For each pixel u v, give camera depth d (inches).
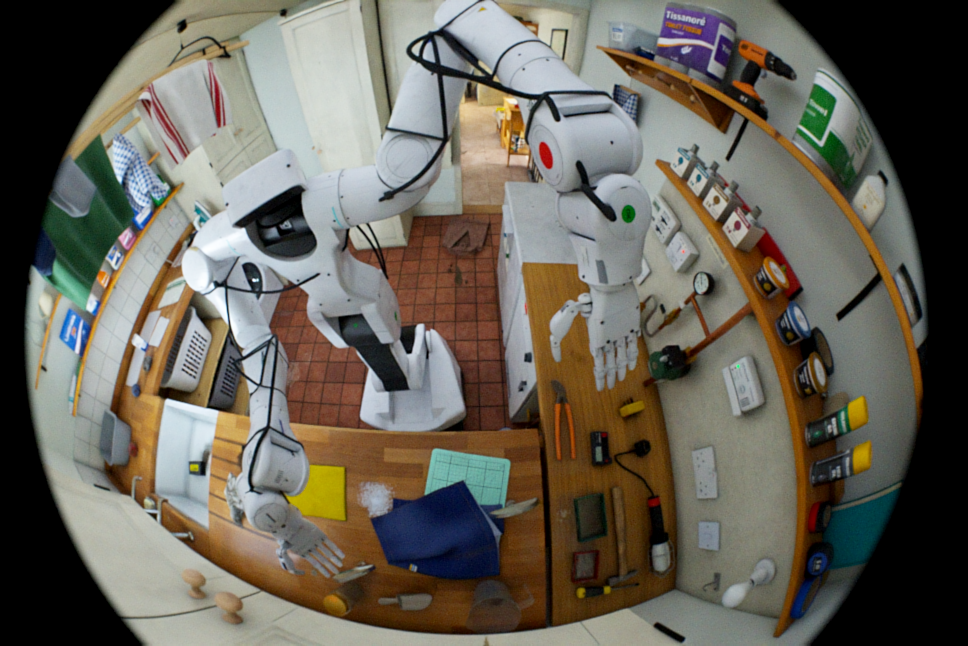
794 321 10.69
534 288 39.16
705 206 19.28
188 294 40.20
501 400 68.10
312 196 12.89
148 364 30.19
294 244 15.54
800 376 10.15
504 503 25.96
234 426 28.23
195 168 37.11
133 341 28.66
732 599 7.53
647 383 31.39
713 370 21.82
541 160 9.48
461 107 176.04
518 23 7.13
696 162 19.63
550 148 8.32
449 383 54.53
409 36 38.67
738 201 16.46
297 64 32.02
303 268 17.65
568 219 10.91
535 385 38.60
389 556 22.24
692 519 20.91
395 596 20.48
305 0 20.89
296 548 13.71
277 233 14.73
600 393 31.86
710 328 22.33
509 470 27.79
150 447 23.55
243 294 17.44
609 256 9.76
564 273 40.70
